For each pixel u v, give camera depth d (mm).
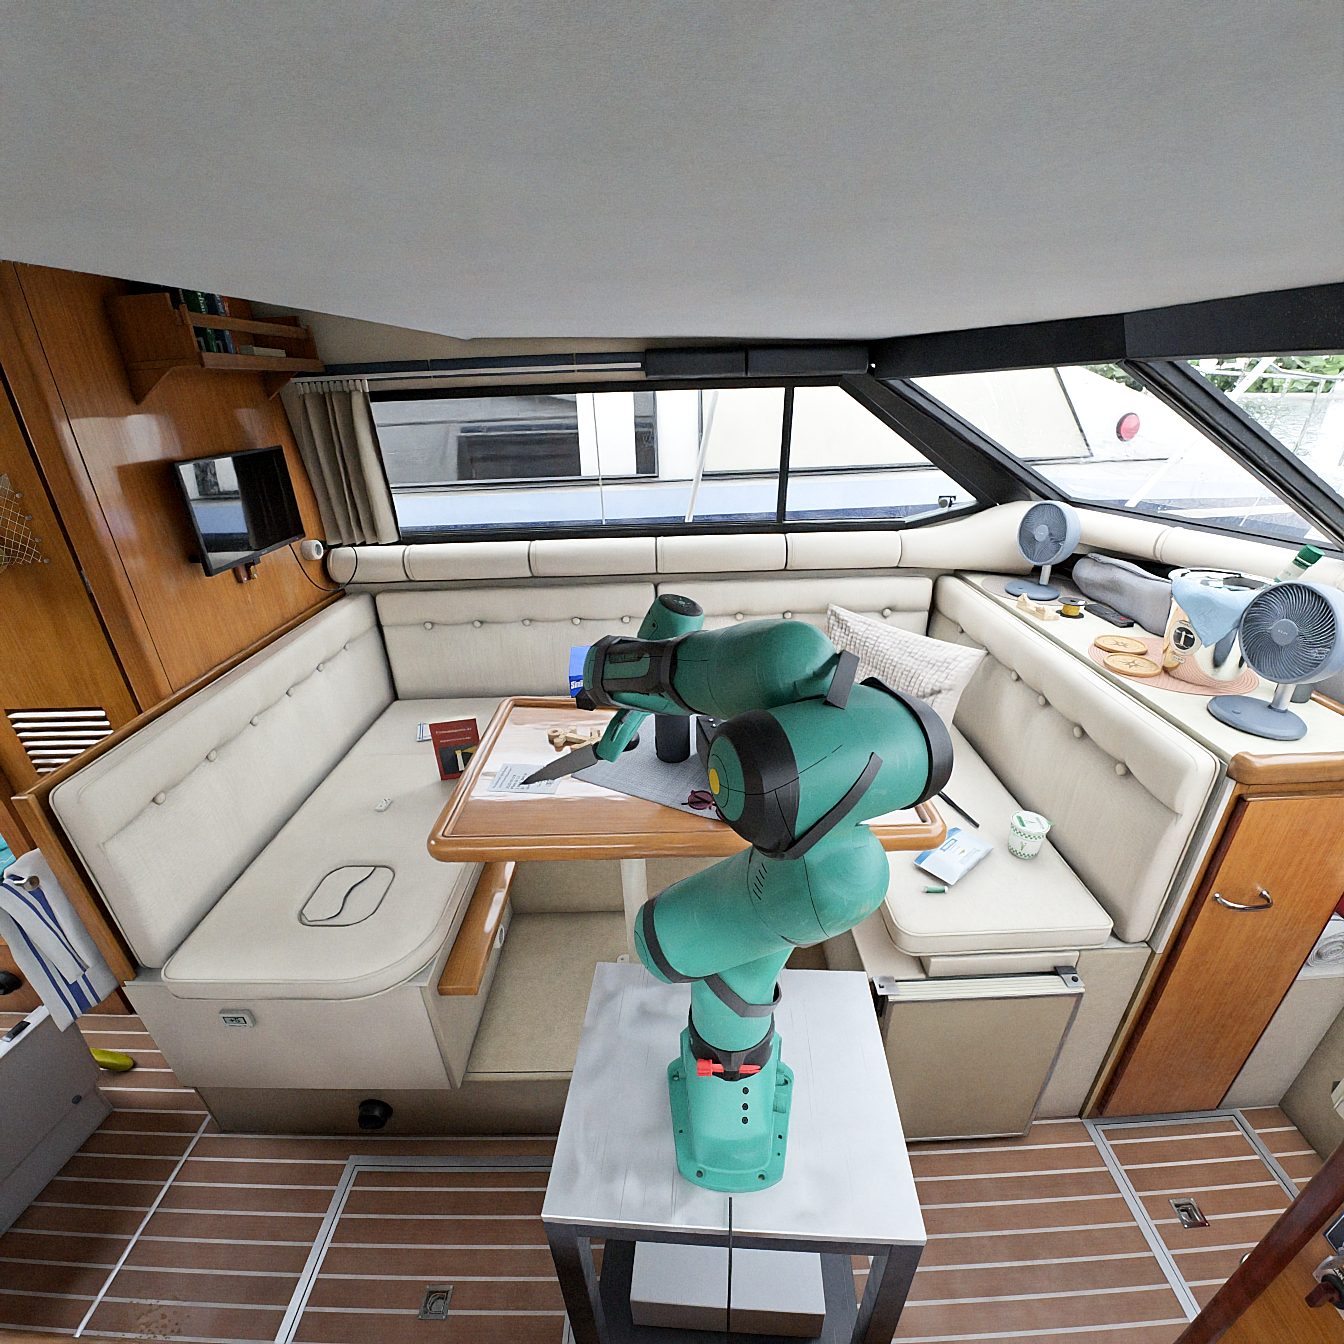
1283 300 773
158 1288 1246
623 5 211
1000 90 272
